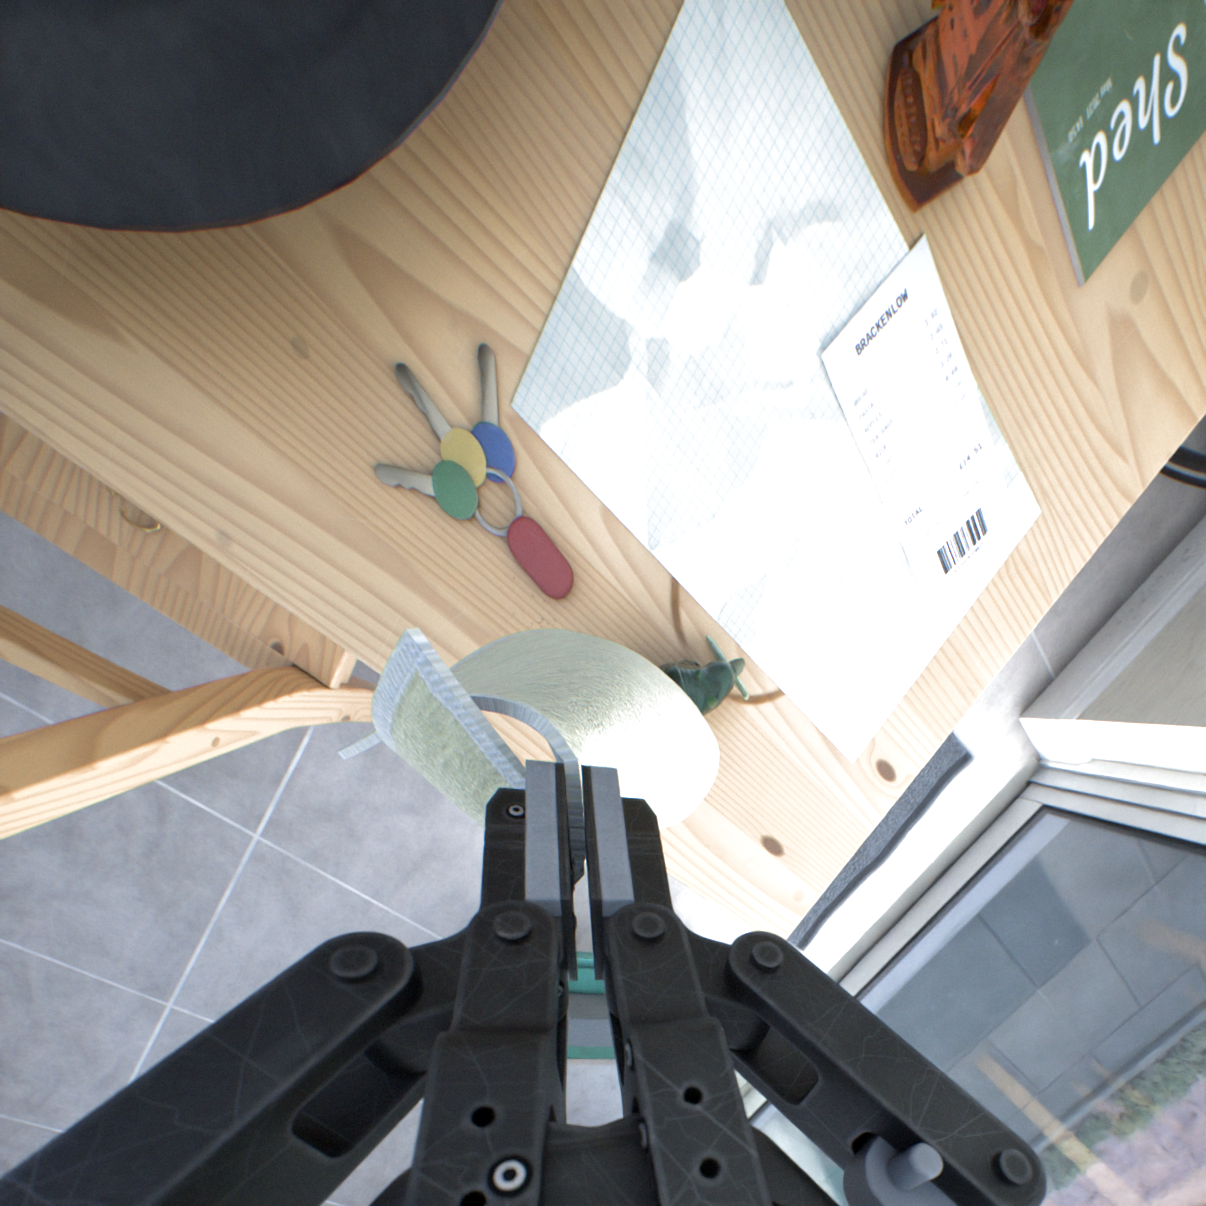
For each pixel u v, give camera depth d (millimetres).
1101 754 1104
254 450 280
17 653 358
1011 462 362
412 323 271
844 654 399
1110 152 296
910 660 412
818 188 280
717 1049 67
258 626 513
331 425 282
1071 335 336
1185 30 279
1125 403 361
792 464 335
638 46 246
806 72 260
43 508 445
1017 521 381
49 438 263
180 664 822
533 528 315
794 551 358
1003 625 416
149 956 1021
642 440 313
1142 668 1012
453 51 201
